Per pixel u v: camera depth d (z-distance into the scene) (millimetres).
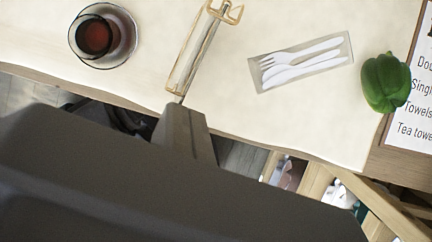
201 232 58
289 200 80
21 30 474
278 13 514
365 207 861
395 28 540
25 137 56
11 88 1340
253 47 522
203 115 138
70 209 51
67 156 58
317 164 1009
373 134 583
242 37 516
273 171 1396
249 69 530
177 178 68
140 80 514
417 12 538
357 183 777
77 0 475
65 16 478
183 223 57
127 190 58
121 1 483
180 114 127
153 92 521
